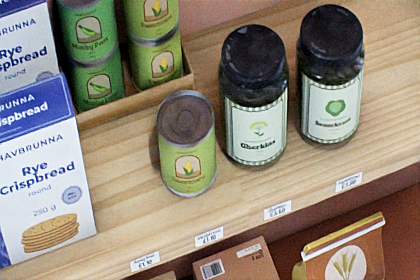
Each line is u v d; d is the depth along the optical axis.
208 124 0.876
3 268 0.870
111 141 0.952
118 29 0.997
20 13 0.857
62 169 0.816
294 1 1.057
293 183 0.911
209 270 1.183
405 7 1.043
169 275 1.181
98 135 0.958
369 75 0.987
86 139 0.955
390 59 0.999
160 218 0.895
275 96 0.868
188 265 1.308
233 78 0.852
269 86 0.875
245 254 1.194
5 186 0.803
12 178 0.800
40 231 0.856
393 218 1.356
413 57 0.999
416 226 1.345
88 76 0.927
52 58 0.905
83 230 0.877
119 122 0.966
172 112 0.886
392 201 1.373
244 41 0.873
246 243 1.203
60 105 0.791
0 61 0.883
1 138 0.774
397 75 0.985
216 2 1.024
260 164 0.912
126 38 1.009
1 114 0.789
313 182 0.910
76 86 0.945
